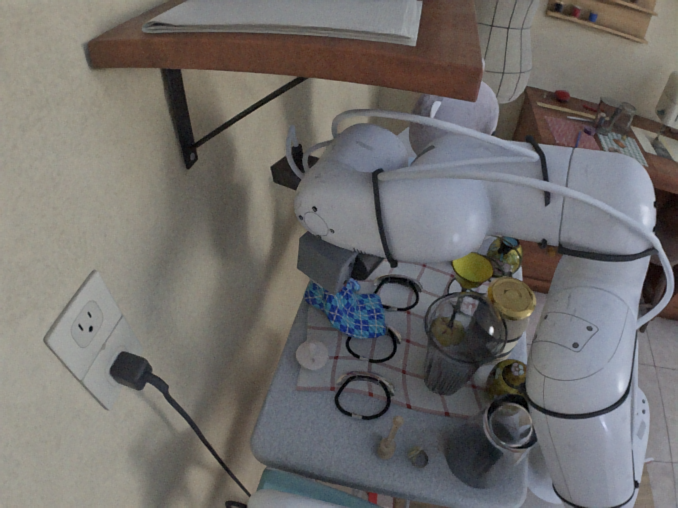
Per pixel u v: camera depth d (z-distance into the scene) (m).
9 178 0.198
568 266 0.323
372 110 0.282
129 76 0.283
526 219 0.294
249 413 0.785
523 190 0.287
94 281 0.289
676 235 1.588
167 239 0.396
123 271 0.333
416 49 0.206
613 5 1.234
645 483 0.573
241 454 0.773
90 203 0.276
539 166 0.282
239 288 0.621
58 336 0.256
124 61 0.230
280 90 0.320
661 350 1.592
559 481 0.319
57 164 0.235
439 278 0.685
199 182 0.436
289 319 0.977
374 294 0.630
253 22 0.217
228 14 0.231
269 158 0.635
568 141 1.250
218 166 0.473
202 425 0.560
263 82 0.542
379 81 0.211
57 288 0.256
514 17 1.096
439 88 0.206
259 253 0.681
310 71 0.215
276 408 0.522
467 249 0.307
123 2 0.249
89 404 0.307
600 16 1.281
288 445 0.489
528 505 0.539
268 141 0.614
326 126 0.956
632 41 1.314
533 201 0.285
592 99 1.540
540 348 0.280
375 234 0.327
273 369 0.913
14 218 0.208
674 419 1.361
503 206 0.299
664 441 1.301
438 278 0.685
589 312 0.272
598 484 0.287
